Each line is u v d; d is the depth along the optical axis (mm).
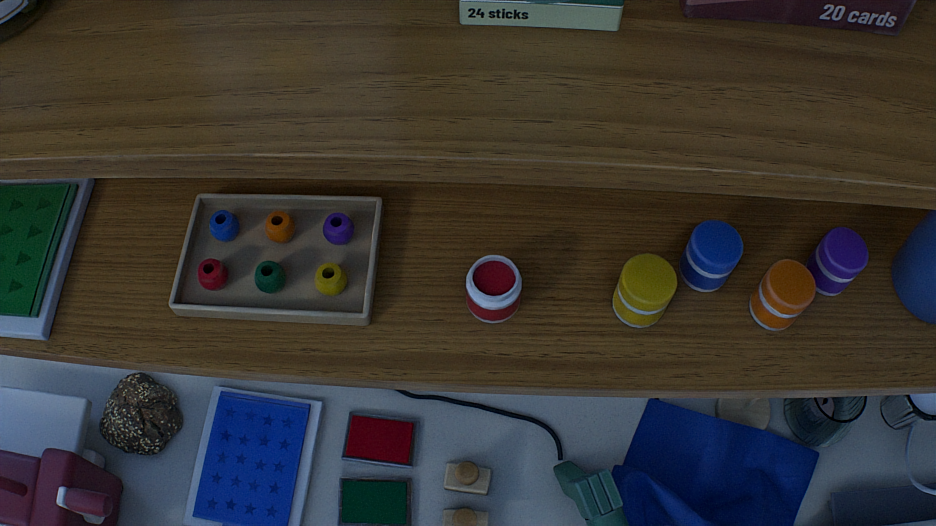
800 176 266
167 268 528
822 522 814
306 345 497
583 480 736
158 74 296
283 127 279
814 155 271
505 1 291
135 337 500
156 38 308
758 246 531
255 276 498
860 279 516
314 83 290
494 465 866
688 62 294
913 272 477
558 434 884
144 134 279
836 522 781
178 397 909
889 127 279
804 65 295
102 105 289
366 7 312
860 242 484
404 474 862
